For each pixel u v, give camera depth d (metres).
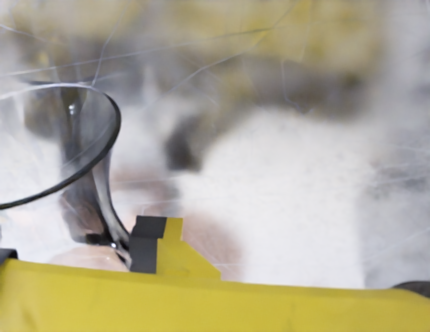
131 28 0.136
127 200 0.175
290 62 0.127
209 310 0.088
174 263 0.124
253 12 0.122
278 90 0.133
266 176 0.151
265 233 0.165
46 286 0.095
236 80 0.135
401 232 0.147
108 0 0.132
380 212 0.145
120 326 0.084
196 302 0.090
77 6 0.136
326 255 0.162
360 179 0.141
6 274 0.098
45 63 0.151
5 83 0.160
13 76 0.158
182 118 0.148
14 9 0.143
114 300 0.091
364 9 0.112
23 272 0.099
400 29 0.112
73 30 0.141
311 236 0.159
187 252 0.125
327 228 0.155
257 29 0.125
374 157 0.135
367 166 0.138
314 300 0.089
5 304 0.089
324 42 0.121
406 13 0.109
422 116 0.123
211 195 0.162
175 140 0.153
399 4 0.109
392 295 0.089
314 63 0.125
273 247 0.167
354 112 0.129
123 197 0.175
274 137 0.142
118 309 0.088
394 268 0.157
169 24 0.131
